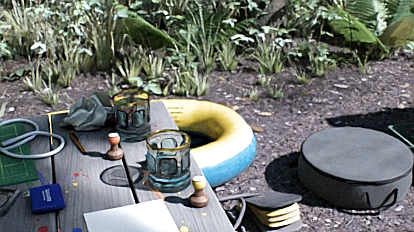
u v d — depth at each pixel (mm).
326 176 2273
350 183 2228
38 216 967
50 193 1008
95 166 1136
